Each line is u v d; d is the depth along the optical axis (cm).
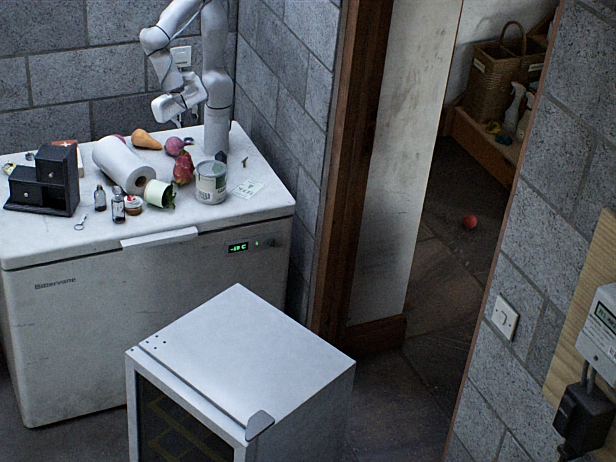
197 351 270.1
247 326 280.1
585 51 194.2
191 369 264.3
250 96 378.8
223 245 333.0
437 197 496.0
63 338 328.2
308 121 330.8
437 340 407.7
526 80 514.8
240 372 264.8
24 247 302.5
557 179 210.4
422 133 337.5
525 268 228.1
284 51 338.4
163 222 318.7
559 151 207.9
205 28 324.5
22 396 337.7
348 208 333.2
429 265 449.5
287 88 342.8
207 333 276.4
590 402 203.8
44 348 327.4
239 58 382.2
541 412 233.6
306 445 272.4
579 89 198.1
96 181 335.0
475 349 256.7
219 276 341.0
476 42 519.0
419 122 333.8
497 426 253.6
